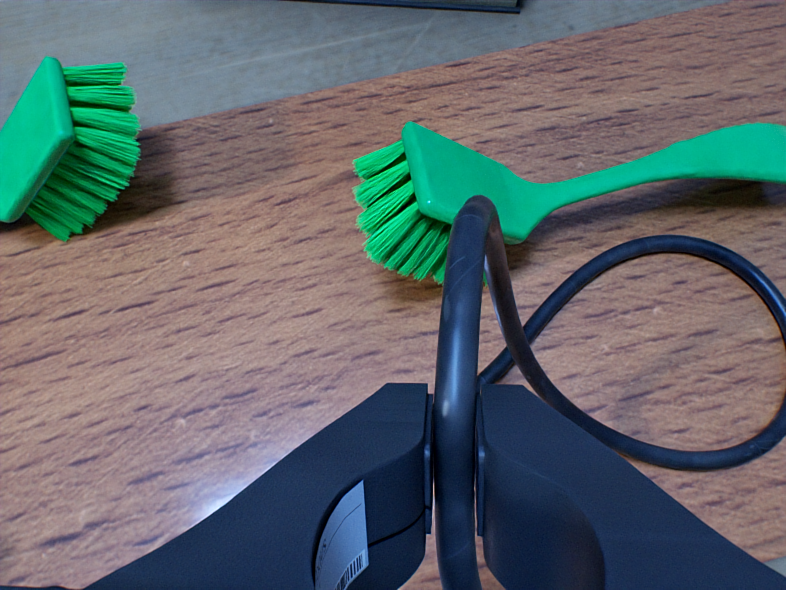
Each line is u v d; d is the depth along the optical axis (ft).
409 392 0.381
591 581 0.261
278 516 0.270
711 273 1.071
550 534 0.296
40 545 0.902
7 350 1.008
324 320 1.033
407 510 0.326
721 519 0.925
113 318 1.030
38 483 0.934
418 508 0.335
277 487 0.290
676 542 0.246
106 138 0.941
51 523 0.913
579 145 1.164
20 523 0.913
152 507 0.923
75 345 1.013
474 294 0.381
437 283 1.059
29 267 1.062
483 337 1.025
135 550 0.901
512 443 0.321
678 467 0.933
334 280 1.059
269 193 1.120
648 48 1.250
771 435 0.944
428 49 1.250
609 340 1.025
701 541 0.246
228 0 1.292
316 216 1.104
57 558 0.896
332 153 1.152
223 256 1.073
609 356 1.015
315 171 1.137
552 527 0.293
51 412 0.972
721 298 1.054
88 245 1.078
